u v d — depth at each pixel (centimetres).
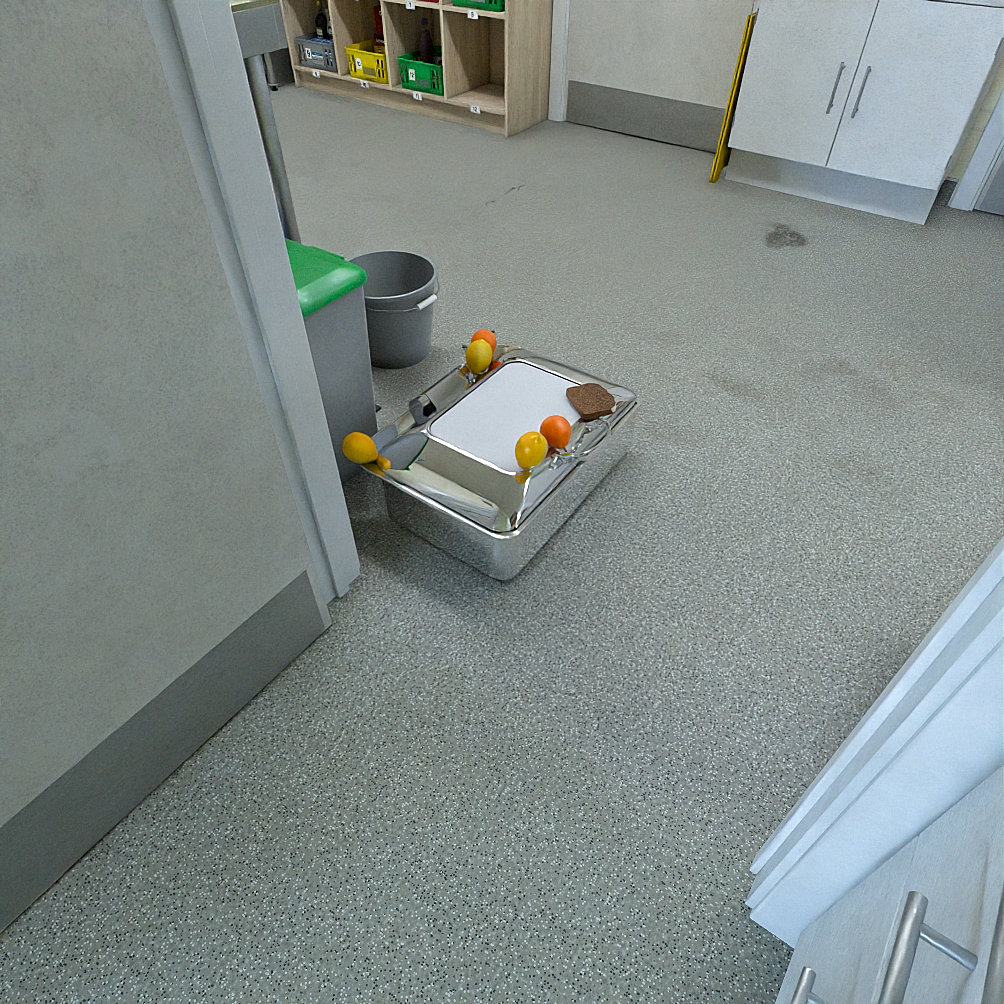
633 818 112.3
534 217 279.2
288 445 113.8
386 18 350.1
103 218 70.6
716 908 103.0
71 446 78.1
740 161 300.0
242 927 101.4
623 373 201.4
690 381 198.5
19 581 79.8
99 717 98.5
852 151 267.6
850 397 192.9
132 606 94.9
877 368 203.0
